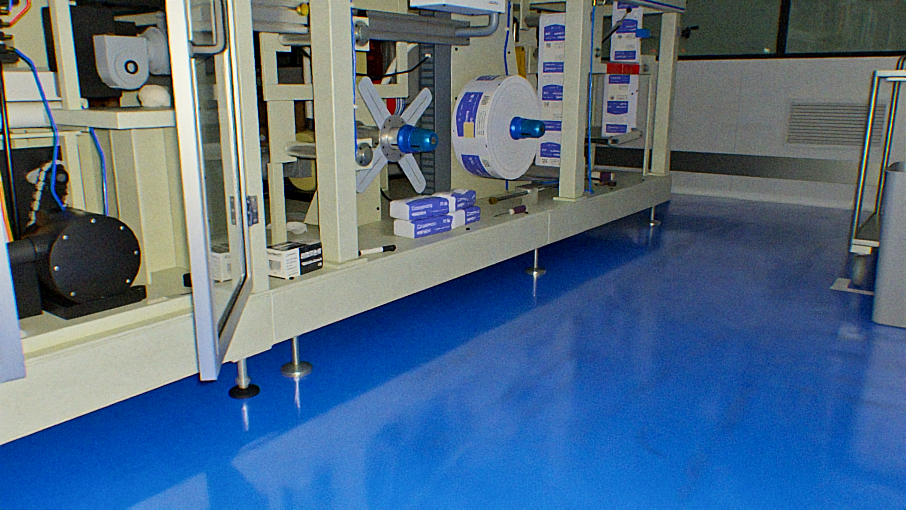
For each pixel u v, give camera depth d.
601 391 1.860
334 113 1.910
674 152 5.169
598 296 2.686
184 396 1.829
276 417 1.715
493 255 2.628
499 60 3.177
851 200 4.541
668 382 1.916
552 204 3.055
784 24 4.575
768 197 4.840
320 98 1.926
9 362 1.196
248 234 1.700
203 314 1.175
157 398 1.817
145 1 1.729
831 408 1.764
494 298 2.661
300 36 2.088
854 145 4.449
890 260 2.314
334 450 1.561
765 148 4.791
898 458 1.529
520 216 2.781
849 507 1.353
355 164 2.044
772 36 6.706
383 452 1.553
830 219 4.201
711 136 4.991
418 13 3.947
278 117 2.216
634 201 3.655
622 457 1.533
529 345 2.185
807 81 4.560
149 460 1.519
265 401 1.801
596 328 2.337
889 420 1.701
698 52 7.141
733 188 4.969
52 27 1.566
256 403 1.789
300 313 1.889
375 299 2.127
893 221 2.283
